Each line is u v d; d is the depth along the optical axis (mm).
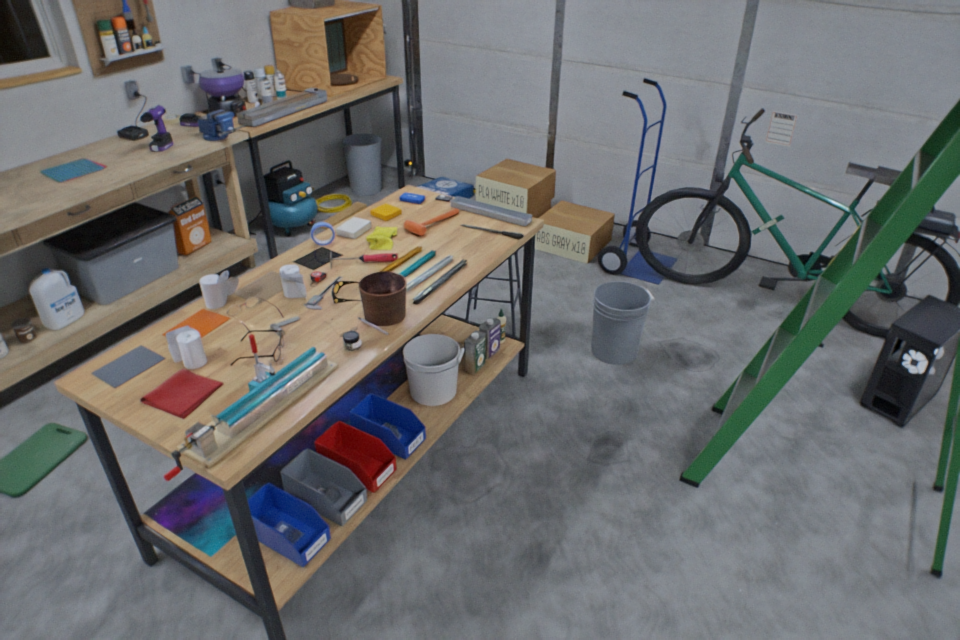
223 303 2384
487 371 3167
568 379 3480
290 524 2404
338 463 2487
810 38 3836
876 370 3218
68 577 2442
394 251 2755
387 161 5959
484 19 4799
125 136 3771
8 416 3158
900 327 3054
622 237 4871
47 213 3018
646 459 3015
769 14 3884
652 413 3274
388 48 5392
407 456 2685
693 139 4458
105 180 3281
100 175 3335
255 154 4091
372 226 2946
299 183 4725
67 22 3458
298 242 4707
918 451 3082
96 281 3486
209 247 4153
